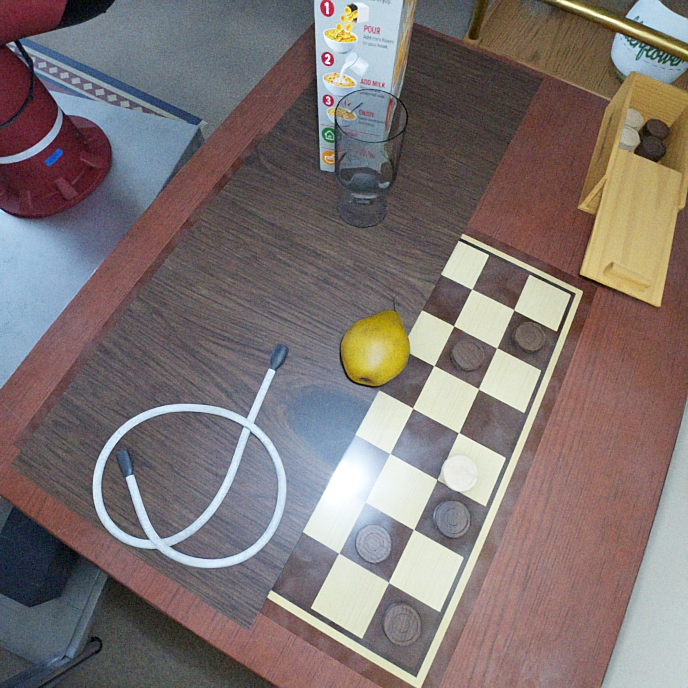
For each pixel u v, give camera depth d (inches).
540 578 14.70
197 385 16.77
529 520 15.36
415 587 14.56
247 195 19.84
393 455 16.06
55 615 33.50
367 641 13.97
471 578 14.67
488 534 15.17
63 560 33.03
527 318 18.06
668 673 11.77
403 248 19.02
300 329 17.64
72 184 25.92
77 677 36.80
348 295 18.20
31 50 63.77
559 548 15.04
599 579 14.70
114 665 37.25
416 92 22.30
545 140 21.46
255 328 17.62
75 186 25.89
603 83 25.54
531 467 16.00
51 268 24.38
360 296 18.19
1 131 21.18
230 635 13.95
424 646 13.94
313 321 17.77
